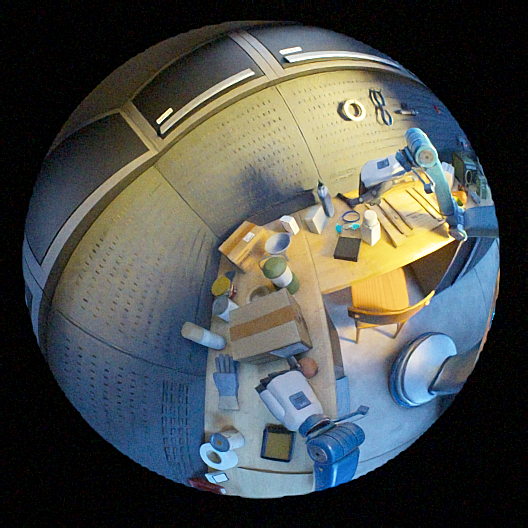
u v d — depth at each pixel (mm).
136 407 280
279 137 664
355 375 1005
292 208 970
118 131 315
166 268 666
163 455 189
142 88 266
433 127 371
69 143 124
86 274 326
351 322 1300
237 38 167
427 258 862
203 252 938
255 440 358
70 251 254
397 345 953
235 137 660
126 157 363
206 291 856
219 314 680
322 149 697
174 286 676
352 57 184
